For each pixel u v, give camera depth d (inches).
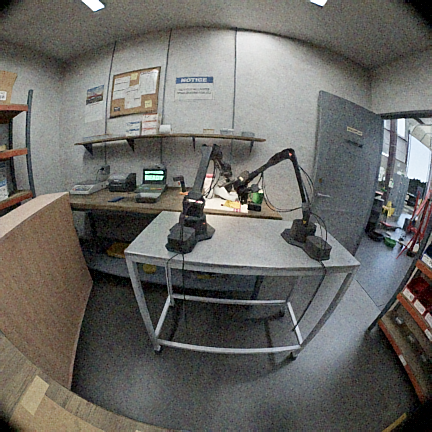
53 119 54.73
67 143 63.18
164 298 57.05
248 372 31.75
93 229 75.44
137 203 45.21
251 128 58.22
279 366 32.32
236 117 57.18
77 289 40.55
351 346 31.86
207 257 23.95
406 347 16.70
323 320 26.43
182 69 51.08
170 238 24.32
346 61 40.47
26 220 21.57
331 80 46.18
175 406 22.14
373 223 111.33
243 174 34.70
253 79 51.01
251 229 33.53
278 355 35.80
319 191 58.19
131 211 42.95
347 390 18.72
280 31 39.04
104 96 55.26
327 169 54.77
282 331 43.89
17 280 16.29
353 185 55.63
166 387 26.81
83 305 41.65
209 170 65.07
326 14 20.79
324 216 61.53
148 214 44.62
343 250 25.60
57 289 29.57
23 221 20.56
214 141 61.03
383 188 177.46
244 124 57.90
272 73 49.18
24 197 35.99
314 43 39.72
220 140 60.75
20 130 37.28
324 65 43.95
